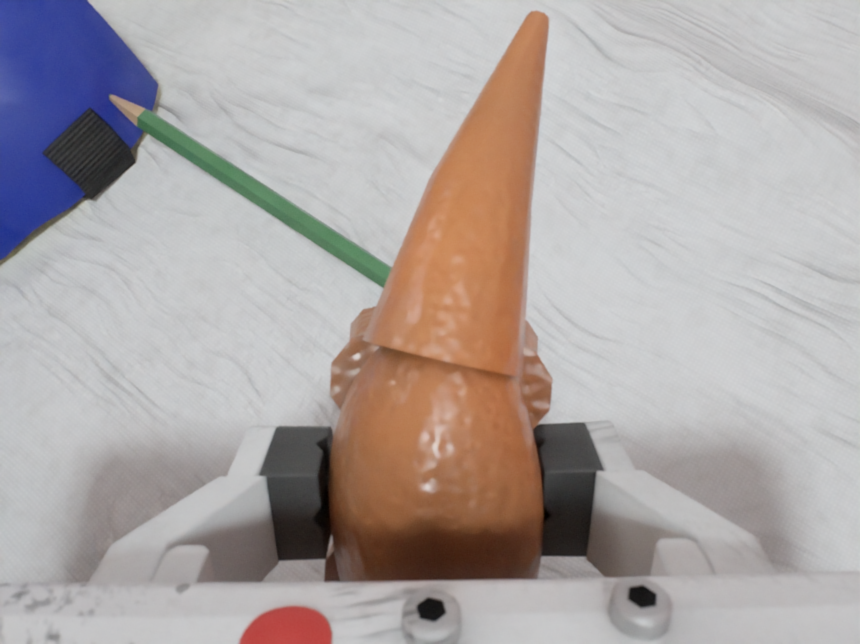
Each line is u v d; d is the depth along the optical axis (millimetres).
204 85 249
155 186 234
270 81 249
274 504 107
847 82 239
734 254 210
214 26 260
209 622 66
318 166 234
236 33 258
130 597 70
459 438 93
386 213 226
